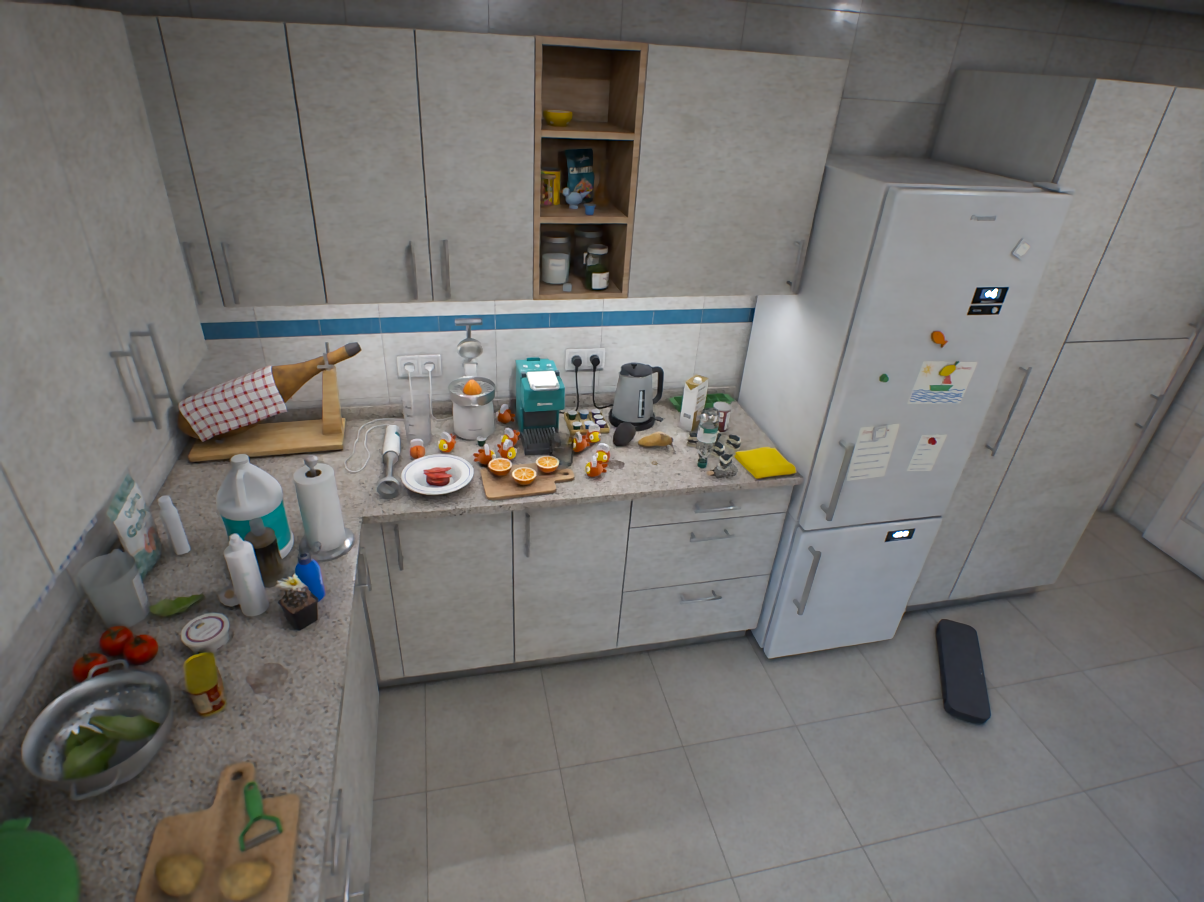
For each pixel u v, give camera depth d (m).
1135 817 2.161
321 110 1.616
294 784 1.217
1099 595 3.120
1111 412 2.472
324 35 1.537
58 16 0.985
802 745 2.349
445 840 1.999
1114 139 1.866
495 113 1.707
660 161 1.864
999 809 2.170
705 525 2.301
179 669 1.422
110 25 1.154
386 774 2.171
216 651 1.467
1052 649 2.805
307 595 1.531
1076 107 1.820
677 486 2.145
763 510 2.326
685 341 2.562
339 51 1.561
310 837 1.137
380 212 1.770
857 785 2.224
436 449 2.261
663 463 2.262
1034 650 2.795
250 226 1.716
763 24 2.033
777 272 2.128
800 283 2.198
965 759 2.328
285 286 1.814
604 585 2.345
